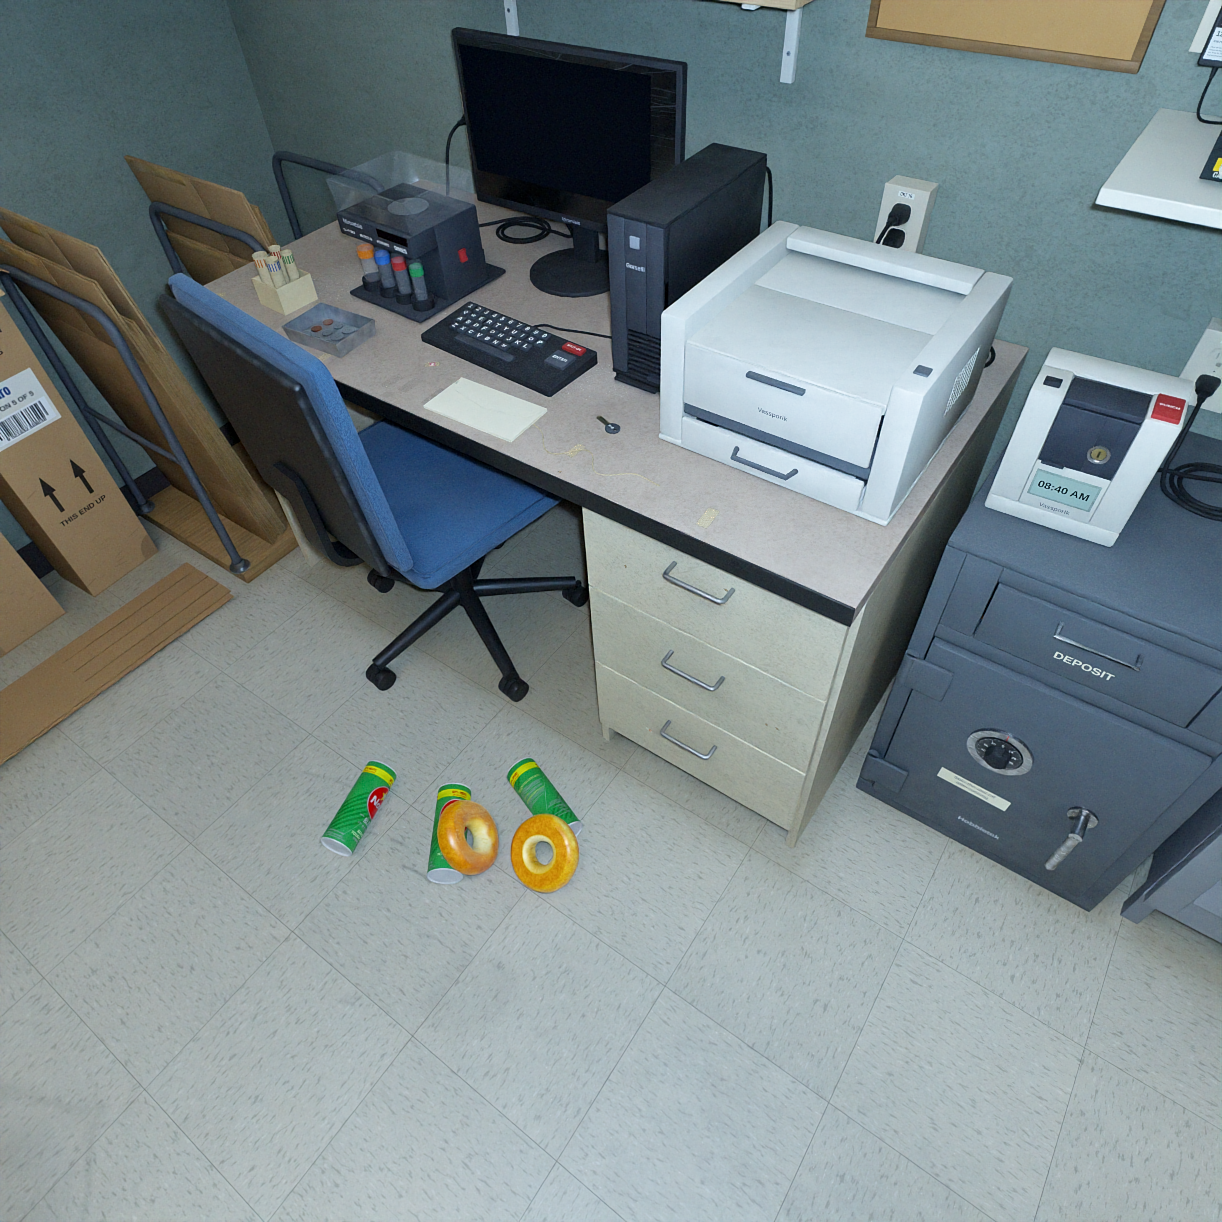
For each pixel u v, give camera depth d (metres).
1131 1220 1.168
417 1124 1.274
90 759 1.740
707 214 1.163
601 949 1.443
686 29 1.347
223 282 1.590
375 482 1.257
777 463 1.096
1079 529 1.102
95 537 2.000
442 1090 1.304
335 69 1.850
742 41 1.309
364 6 1.694
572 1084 1.304
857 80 1.248
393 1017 1.379
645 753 1.707
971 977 1.393
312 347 1.415
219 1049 1.354
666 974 1.411
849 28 1.211
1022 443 1.066
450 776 1.685
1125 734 1.144
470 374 1.346
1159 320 1.216
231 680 1.870
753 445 1.102
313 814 1.636
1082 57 1.064
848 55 1.234
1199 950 1.411
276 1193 1.221
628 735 1.613
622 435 1.222
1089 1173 1.206
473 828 1.547
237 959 1.451
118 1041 1.368
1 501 1.961
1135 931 1.435
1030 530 1.130
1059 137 1.146
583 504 1.162
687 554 1.145
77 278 1.533
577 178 1.420
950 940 1.435
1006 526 1.137
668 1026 1.356
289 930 1.483
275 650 1.925
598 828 1.597
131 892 1.540
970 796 1.426
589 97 1.310
